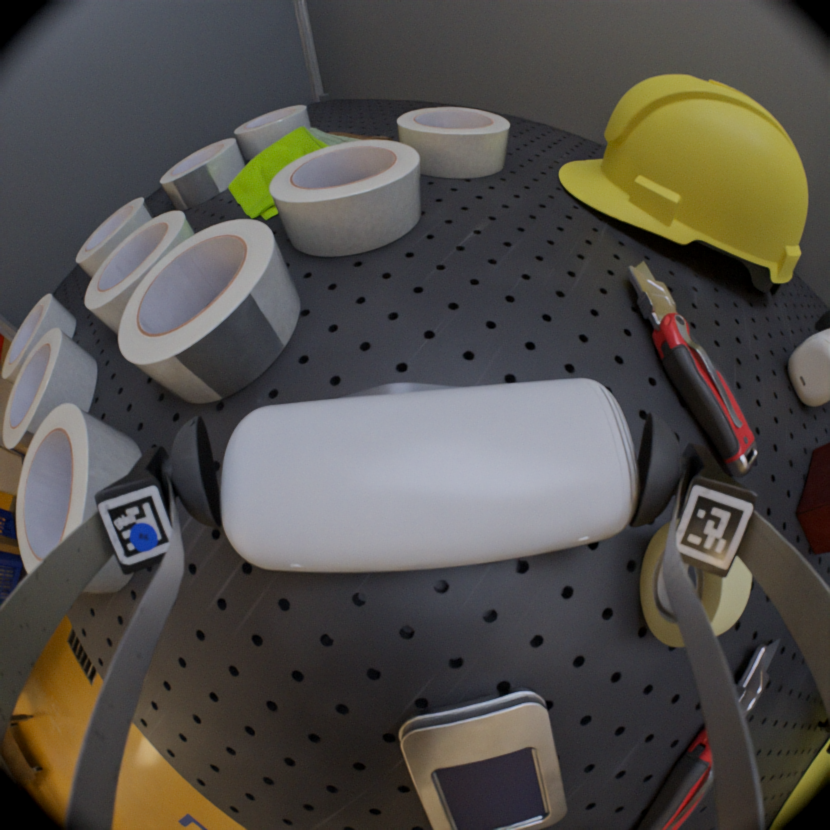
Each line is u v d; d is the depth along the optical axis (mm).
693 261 212
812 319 188
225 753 78
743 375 158
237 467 89
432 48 303
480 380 161
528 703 84
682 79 102
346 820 64
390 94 420
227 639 110
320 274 200
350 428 94
